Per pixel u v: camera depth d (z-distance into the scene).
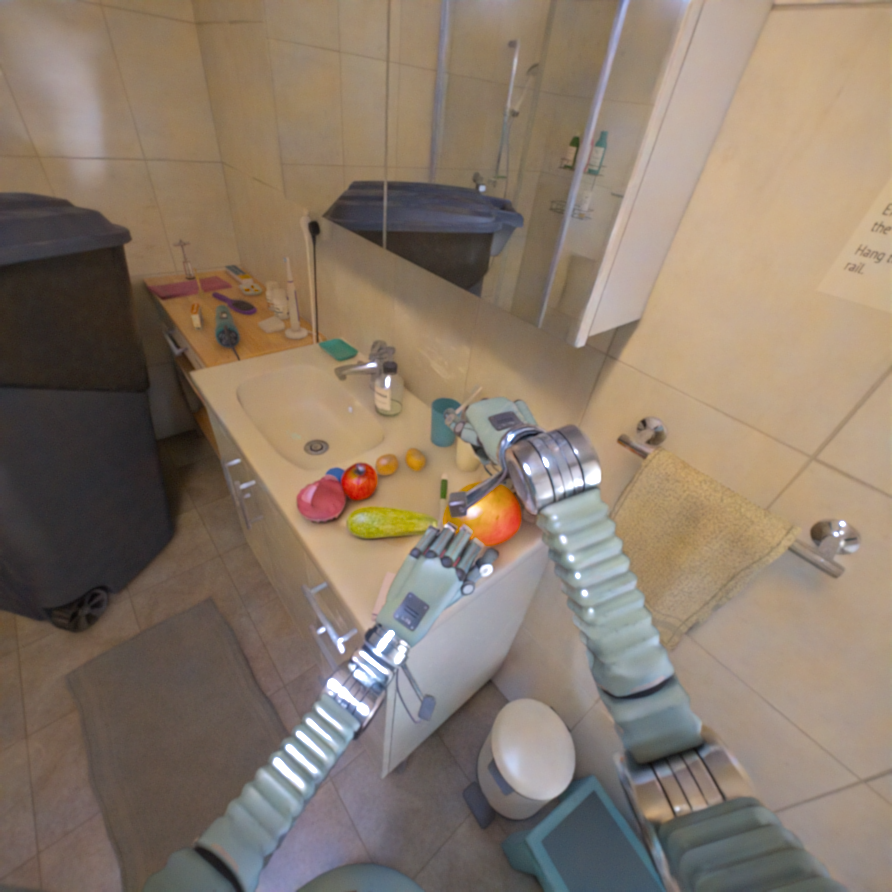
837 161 0.419
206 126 1.592
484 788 1.137
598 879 0.919
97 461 1.244
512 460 0.381
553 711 1.110
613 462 0.744
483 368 0.918
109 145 1.455
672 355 0.604
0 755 1.122
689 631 0.742
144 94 1.443
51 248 0.941
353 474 0.809
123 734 1.179
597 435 0.750
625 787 0.328
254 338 1.410
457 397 1.025
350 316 1.299
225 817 0.375
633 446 0.617
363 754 1.213
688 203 0.524
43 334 0.991
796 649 0.612
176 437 2.149
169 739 1.182
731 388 0.561
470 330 0.909
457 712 1.324
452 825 1.116
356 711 0.494
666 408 0.638
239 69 1.305
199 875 0.333
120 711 1.220
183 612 1.454
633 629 0.350
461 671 0.991
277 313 1.524
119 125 1.445
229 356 1.304
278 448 1.124
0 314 0.896
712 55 0.397
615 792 1.082
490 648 1.059
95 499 1.272
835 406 0.485
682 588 0.611
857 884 0.663
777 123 0.443
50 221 0.971
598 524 0.360
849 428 0.482
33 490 1.079
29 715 1.195
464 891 1.025
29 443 1.038
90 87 1.358
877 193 0.407
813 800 0.672
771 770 0.712
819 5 0.396
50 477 1.115
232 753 1.175
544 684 1.166
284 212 1.404
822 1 0.392
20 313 0.932
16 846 0.999
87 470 1.219
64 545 1.210
